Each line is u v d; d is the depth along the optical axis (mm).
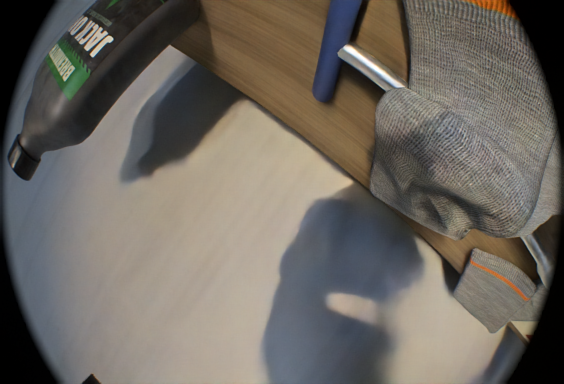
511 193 72
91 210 309
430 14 80
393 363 273
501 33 57
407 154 110
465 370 262
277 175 335
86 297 274
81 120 148
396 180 143
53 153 331
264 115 358
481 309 204
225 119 354
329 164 343
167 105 359
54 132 135
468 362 266
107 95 161
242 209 322
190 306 286
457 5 66
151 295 285
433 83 106
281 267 305
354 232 319
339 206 328
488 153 78
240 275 300
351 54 129
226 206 322
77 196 313
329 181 336
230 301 291
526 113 67
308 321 288
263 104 273
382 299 297
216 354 271
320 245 314
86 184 319
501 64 67
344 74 162
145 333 270
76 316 263
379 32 117
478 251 178
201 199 323
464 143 83
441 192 126
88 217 306
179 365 263
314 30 148
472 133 83
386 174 170
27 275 265
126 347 261
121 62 156
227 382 261
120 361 254
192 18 193
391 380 265
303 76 194
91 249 294
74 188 316
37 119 128
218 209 320
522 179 71
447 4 69
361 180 255
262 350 276
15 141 123
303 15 142
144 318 276
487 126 91
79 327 259
